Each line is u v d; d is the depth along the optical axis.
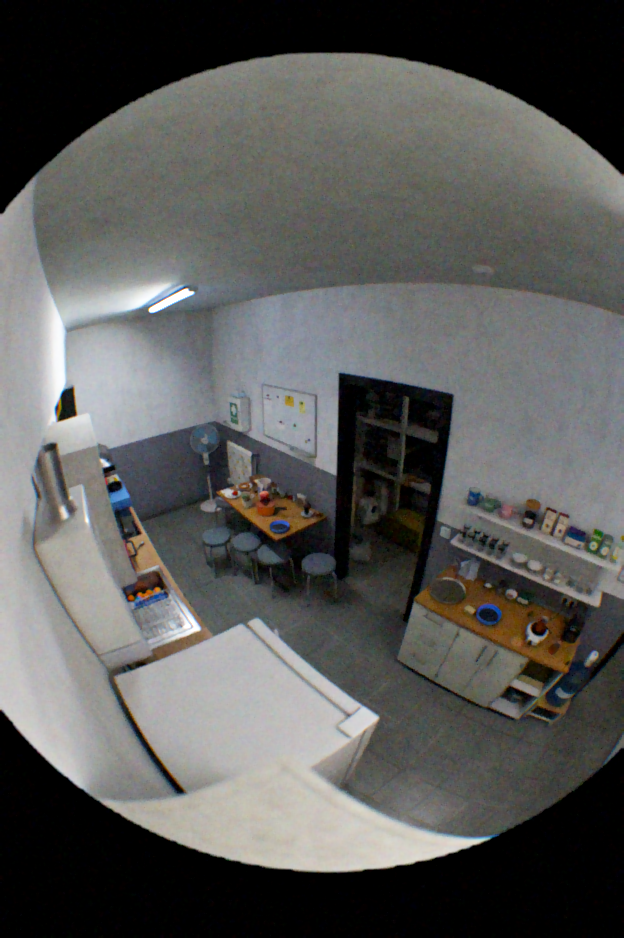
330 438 3.053
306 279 2.106
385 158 0.382
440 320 1.964
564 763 0.823
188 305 3.240
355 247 1.163
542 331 1.476
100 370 3.332
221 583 3.352
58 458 0.690
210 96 0.126
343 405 2.807
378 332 2.359
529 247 0.714
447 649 1.961
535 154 0.196
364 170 0.448
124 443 3.881
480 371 1.871
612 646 1.289
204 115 0.180
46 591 0.538
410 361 2.236
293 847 0.086
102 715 0.400
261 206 0.660
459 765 1.317
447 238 0.872
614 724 0.846
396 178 0.472
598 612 1.439
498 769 1.145
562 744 1.077
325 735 0.621
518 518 1.830
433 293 1.929
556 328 1.400
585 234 0.415
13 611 0.172
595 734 0.923
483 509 1.953
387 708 1.983
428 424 4.320
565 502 1.618
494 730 1.558
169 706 0.636
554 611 1.740
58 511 0.687
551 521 1.606
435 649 2.047
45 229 0.309
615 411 1.243
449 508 2.306
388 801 1.099
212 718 0.634
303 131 0.287
